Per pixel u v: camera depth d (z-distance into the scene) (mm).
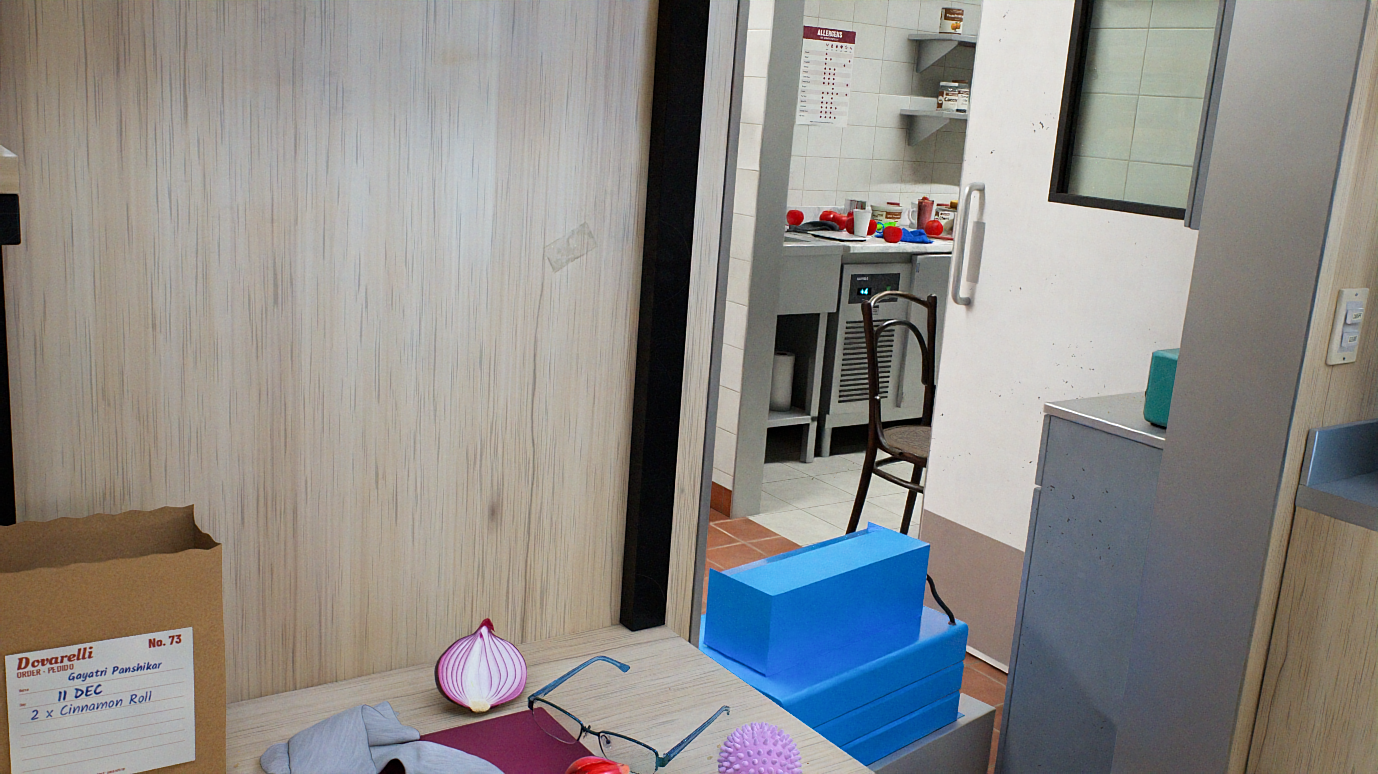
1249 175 1914
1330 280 1868
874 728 2371
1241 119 1918
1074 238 2990
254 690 1048
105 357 923
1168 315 2792
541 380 1137
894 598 2481
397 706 1052
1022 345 3144
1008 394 3192
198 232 940
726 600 2290
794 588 2245
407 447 1077
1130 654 2153
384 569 1091
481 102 1044
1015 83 3106
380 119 999
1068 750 2396
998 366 3214
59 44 860
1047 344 3078
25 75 853
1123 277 2883
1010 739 2516
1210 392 1993
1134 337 2870
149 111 902
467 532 1129
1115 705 2298
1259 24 1884
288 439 1016
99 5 869
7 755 803
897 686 2397
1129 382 2889
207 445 980
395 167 1015
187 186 928
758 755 916
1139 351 2861
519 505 1154
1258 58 1889
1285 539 1967
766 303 4206
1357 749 1898
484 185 1062
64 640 805
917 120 5837
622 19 1101
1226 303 1960
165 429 959
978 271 3248
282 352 997
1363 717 1887
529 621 1189
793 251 4753
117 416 937
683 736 1038
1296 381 1875
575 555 1202
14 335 885
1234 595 1982
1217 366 1980
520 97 1063
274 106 950
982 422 3272
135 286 923
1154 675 2116
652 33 1121
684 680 1138
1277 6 1859
